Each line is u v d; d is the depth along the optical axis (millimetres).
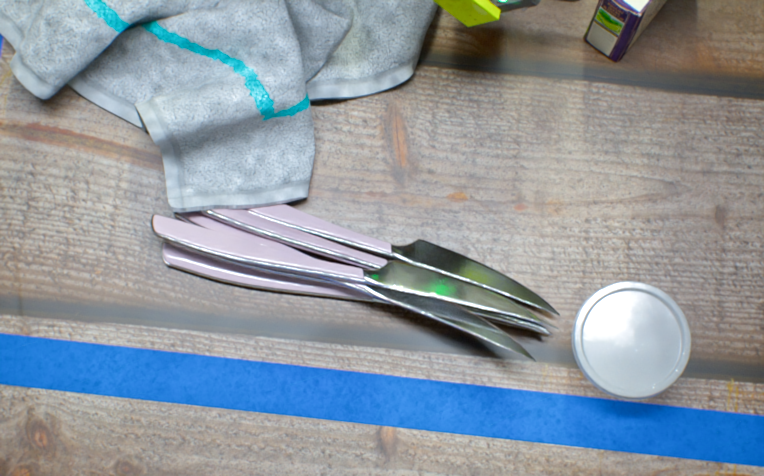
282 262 752
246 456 758
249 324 775
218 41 765
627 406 769
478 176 797
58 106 801
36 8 798
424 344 774
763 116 809
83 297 776
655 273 786
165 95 761
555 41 816
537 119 805
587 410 768
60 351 769
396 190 794
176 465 757
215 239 757
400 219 790
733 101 810
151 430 760
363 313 778
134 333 772
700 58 816
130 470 755
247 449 759
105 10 753
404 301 755
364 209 791
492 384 770
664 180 799
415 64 806
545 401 769
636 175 799
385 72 799
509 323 774
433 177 796
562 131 804
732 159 803
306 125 779
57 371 766
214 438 760
